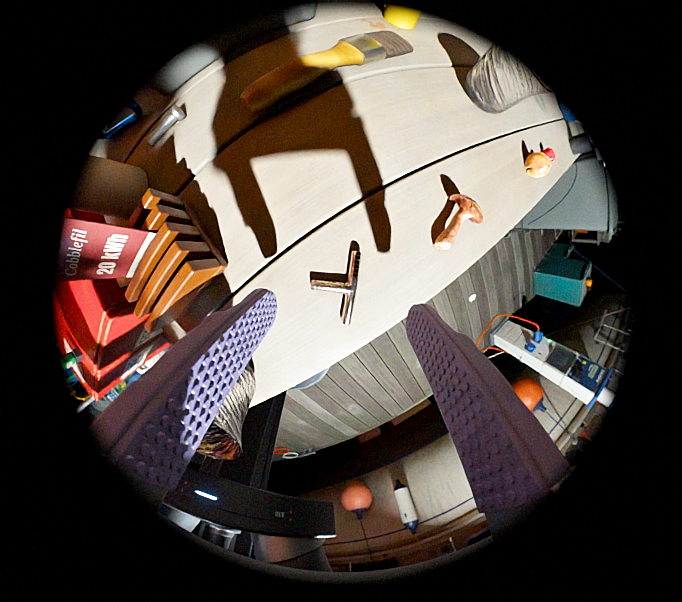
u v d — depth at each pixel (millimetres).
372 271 136
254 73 68
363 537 591
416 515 599
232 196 105
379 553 418
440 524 470
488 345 1376
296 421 1313
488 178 122
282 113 89
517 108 90
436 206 126
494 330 1301
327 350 151
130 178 61
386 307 146
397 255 134
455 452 986
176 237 77
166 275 76
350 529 698
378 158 111
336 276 133
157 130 60
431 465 1008
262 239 118
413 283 143
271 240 120
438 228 132
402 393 1354
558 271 941
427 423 1761
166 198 70
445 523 460
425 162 115
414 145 109
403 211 125
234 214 110
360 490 948
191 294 100
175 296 79
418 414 2064
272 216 115
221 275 121
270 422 521
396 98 93
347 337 149
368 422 1428
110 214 59
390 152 110
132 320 176
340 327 146
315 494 1339
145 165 75
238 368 57
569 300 852
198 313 126
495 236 141
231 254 118
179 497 77
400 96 92
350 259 131
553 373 634
